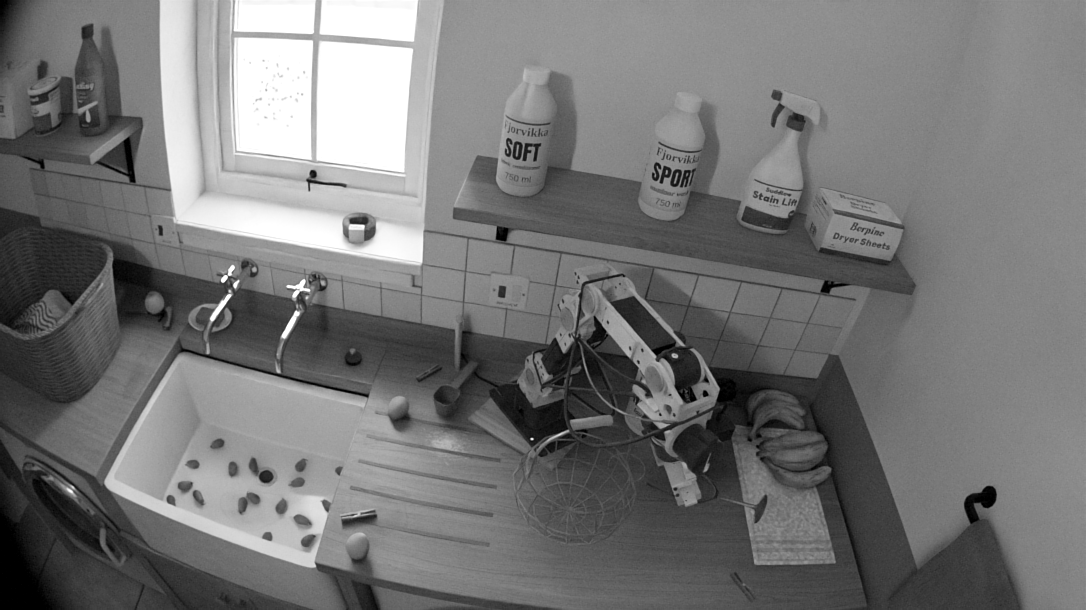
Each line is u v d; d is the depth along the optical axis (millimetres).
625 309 959
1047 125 810
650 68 1099
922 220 1197
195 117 1234
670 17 1045
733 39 1068
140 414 1039
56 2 864
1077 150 734
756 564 1100
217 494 1177
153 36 975
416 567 954
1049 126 805
